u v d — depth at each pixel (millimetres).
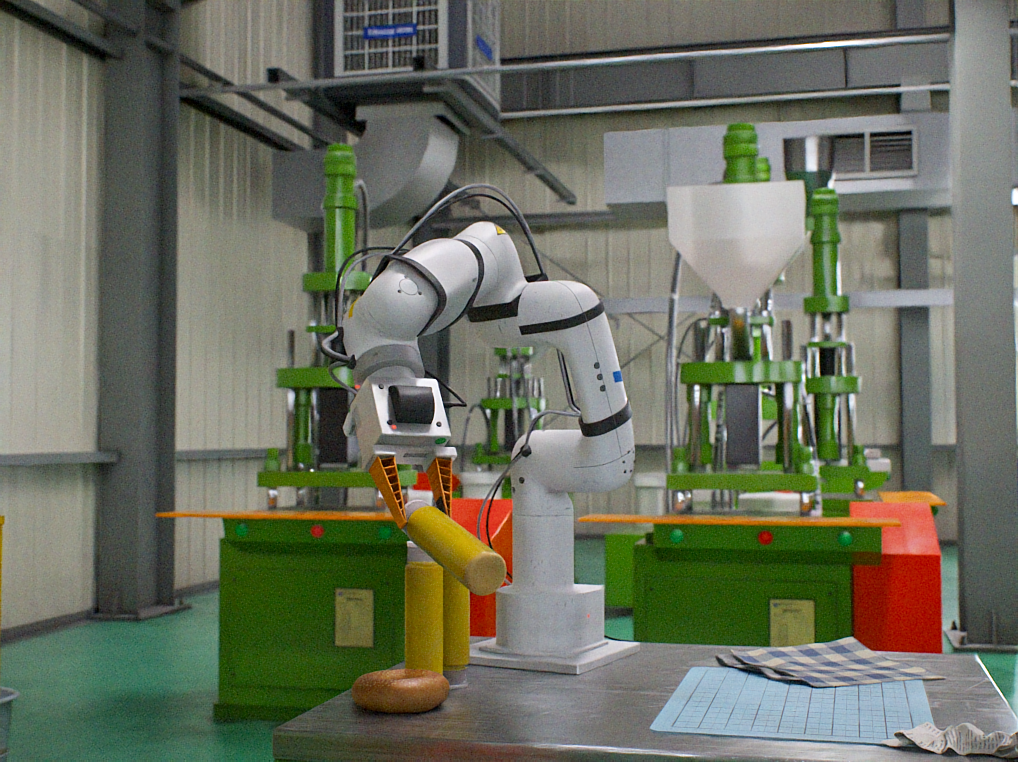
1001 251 6651
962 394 6677
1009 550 6583
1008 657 6373
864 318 13128
